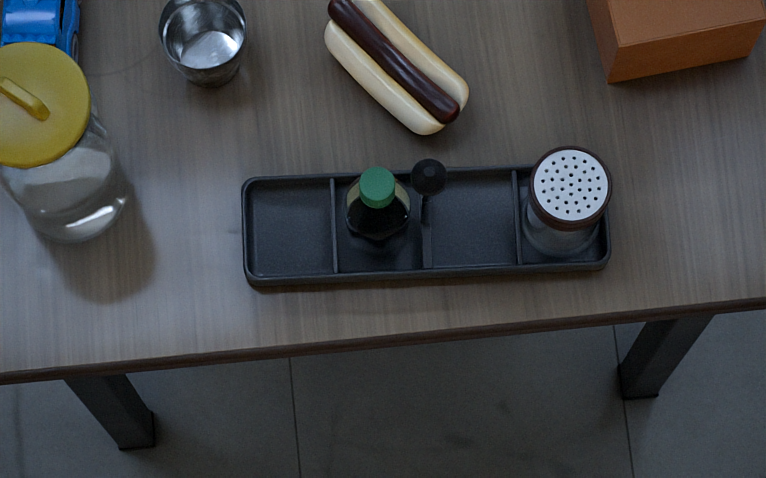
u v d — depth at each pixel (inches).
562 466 93.72
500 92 67.04
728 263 65.47
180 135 66.61
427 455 93.85
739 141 66.59
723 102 66.96
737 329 95.49
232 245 65.60
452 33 67.60
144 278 65.30
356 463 93.74
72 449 93.89
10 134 56.86
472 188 65.92
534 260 65.27
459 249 65.37
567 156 61.89
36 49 57.66
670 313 65.13
